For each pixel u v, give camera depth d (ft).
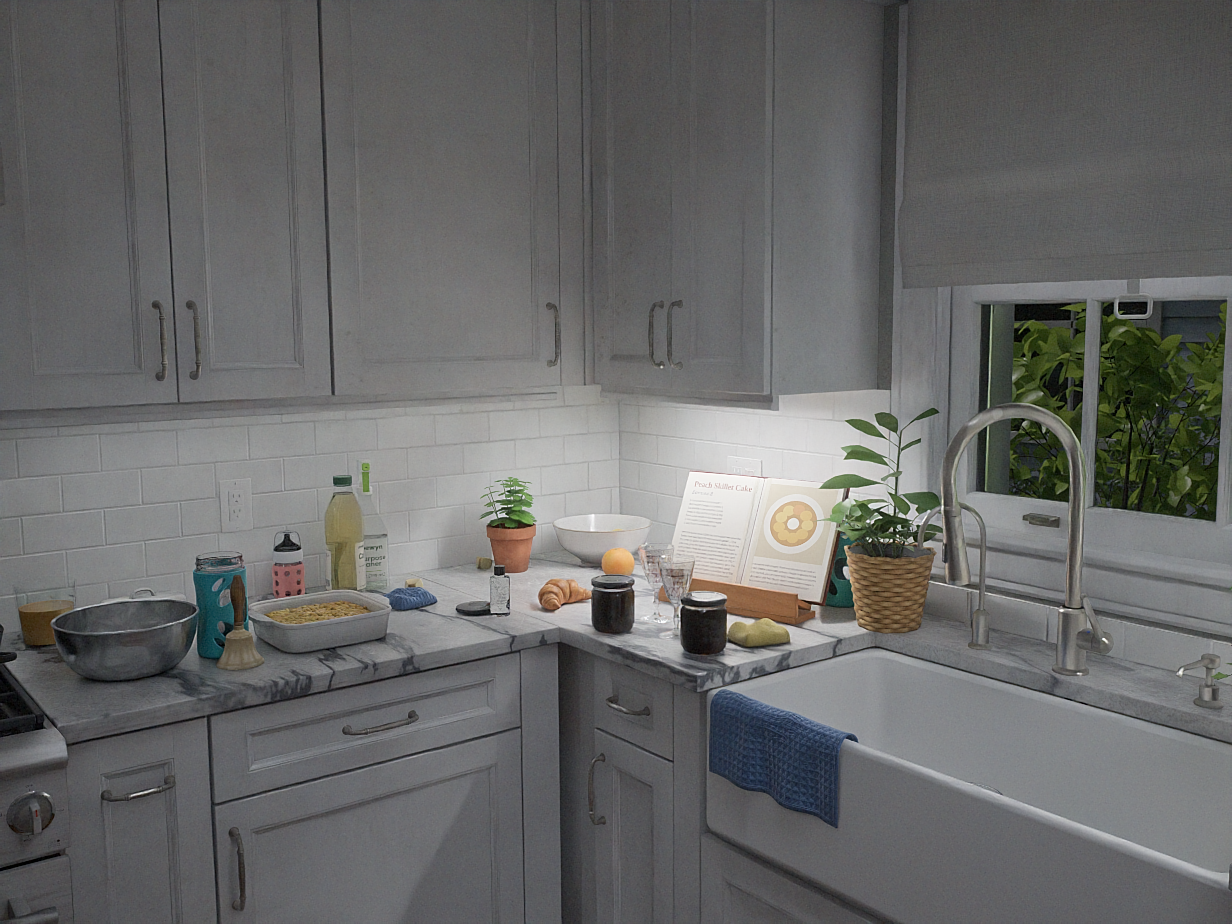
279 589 8.269
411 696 7.000
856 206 7.754
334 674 6.619
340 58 7.414
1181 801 5.827
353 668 6.689
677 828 6.901
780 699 6.840
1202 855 5.758
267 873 6.568
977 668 6.812
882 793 5.551
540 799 7.662
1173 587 6.426
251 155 7.152
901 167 7.649
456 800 7.290
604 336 8.676
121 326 6.781
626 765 7.259
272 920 6.611
